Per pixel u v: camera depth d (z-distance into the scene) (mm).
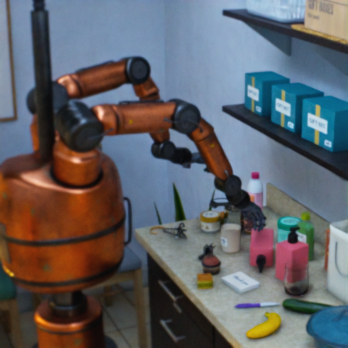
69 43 3722
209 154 2375
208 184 3733
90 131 2063
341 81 2596
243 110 2824
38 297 3775
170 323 2832
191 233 2892
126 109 2149
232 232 2716
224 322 2287
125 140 4036
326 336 2077
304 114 2487
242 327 2264
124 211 2351
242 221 2899
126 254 3648
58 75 3743
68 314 2381
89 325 2388
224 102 3435
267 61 3030
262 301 2418
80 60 3777
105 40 3812
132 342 3799
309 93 2554
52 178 2149
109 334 3858
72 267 2209
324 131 2404
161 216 4286
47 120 2195
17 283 2246
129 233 2359
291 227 2522
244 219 2891
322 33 2231
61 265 2191
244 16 2616
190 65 3716
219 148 2392
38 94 2167
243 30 3171
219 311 2348
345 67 2502
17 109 3688
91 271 2252
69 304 2387
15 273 2217
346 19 2113
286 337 2220
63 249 2175
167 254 2712
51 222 2139
